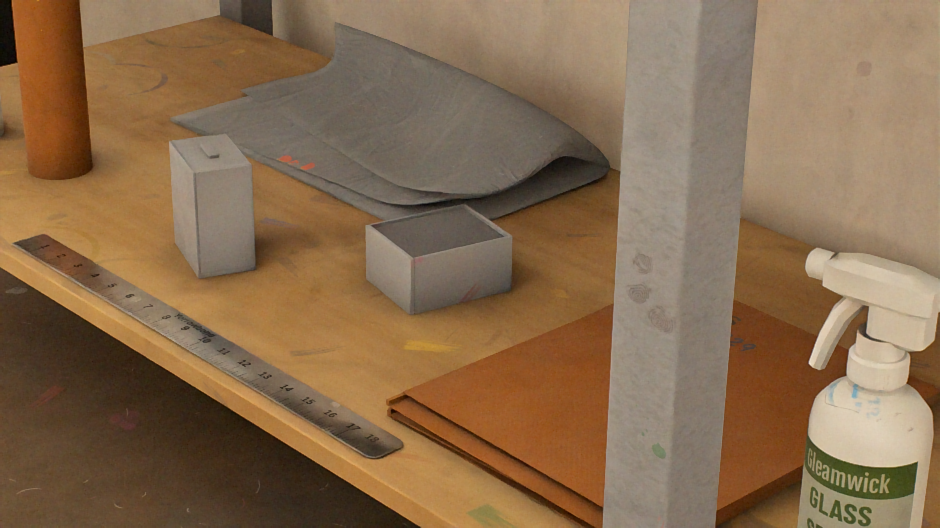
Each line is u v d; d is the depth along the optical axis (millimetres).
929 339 1000
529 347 1389
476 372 1353
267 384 1361
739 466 1239
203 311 1473
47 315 1906
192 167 1496
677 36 876
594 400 1317
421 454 1279
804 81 1674
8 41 2212
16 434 1689
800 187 1712
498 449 1263
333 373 1382
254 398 1347
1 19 2196
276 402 1338
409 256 1454
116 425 1706
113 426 1704
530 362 1368
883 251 1662
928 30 1562
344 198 1676
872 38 1606
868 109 1631
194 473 1632
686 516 992
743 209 1772
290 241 1596
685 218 907
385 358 1405
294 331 1443
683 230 910
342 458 1275
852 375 1020
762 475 1229
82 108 1703
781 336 1411
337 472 1284
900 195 1631
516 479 1229
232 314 1469
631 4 892
